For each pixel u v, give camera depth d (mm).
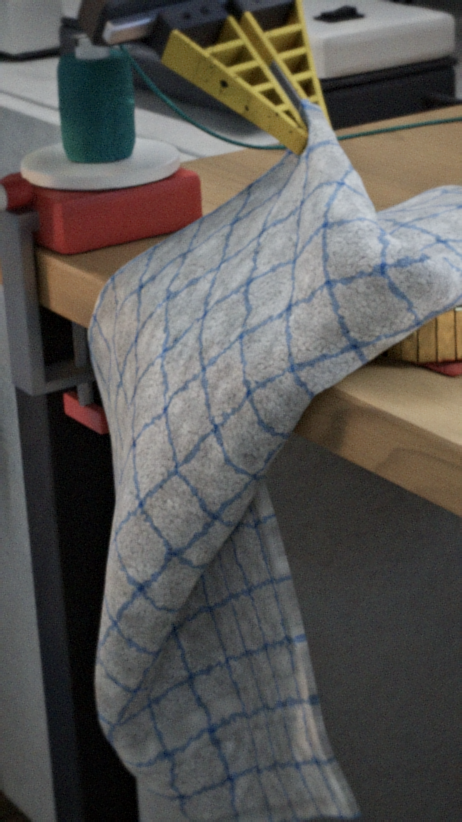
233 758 899
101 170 933
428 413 717
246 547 830
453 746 1399
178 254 843
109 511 1082
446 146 1103
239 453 774
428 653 1357
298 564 1266
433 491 709
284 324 756
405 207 837
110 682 853
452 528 1335
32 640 1569
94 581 1090
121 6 815
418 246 753
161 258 851
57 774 1151
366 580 1304
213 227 838
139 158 952
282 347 751
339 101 1197
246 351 767
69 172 933
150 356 819
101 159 945
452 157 1079
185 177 953
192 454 788
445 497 703
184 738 893
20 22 1496
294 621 807
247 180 1052
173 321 815
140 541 809
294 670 815
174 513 798
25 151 1364
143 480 806
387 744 1361
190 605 892
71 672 1100
